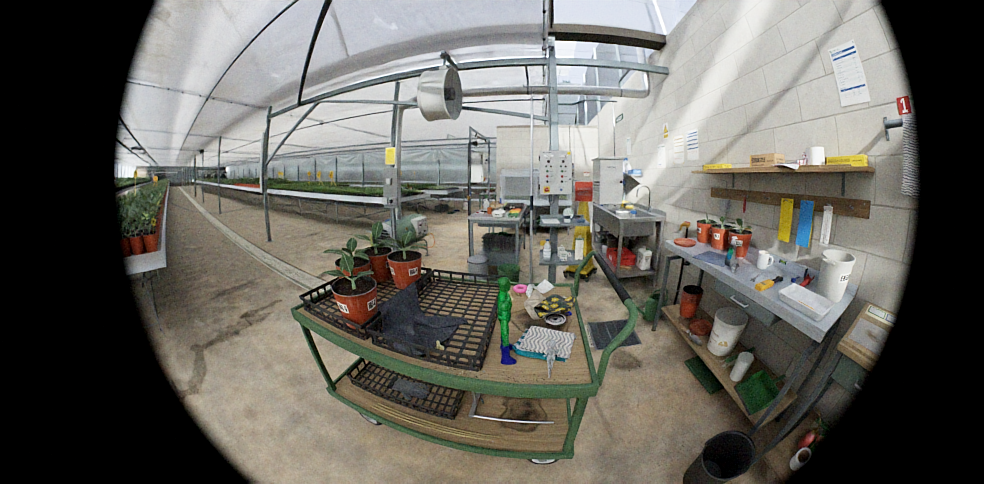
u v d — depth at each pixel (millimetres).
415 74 2444
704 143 1660
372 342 564
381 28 1724
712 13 1172
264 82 1908
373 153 12586
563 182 2114
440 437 526
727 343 790
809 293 340
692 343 1032
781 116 749
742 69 1033
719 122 1419
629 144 3651
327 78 2487
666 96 2297
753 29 797
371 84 2517
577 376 503
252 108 2530
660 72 2174
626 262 2751
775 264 727
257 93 2102
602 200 1985
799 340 363
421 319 739
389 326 668
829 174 404
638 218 2426
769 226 872
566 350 620
